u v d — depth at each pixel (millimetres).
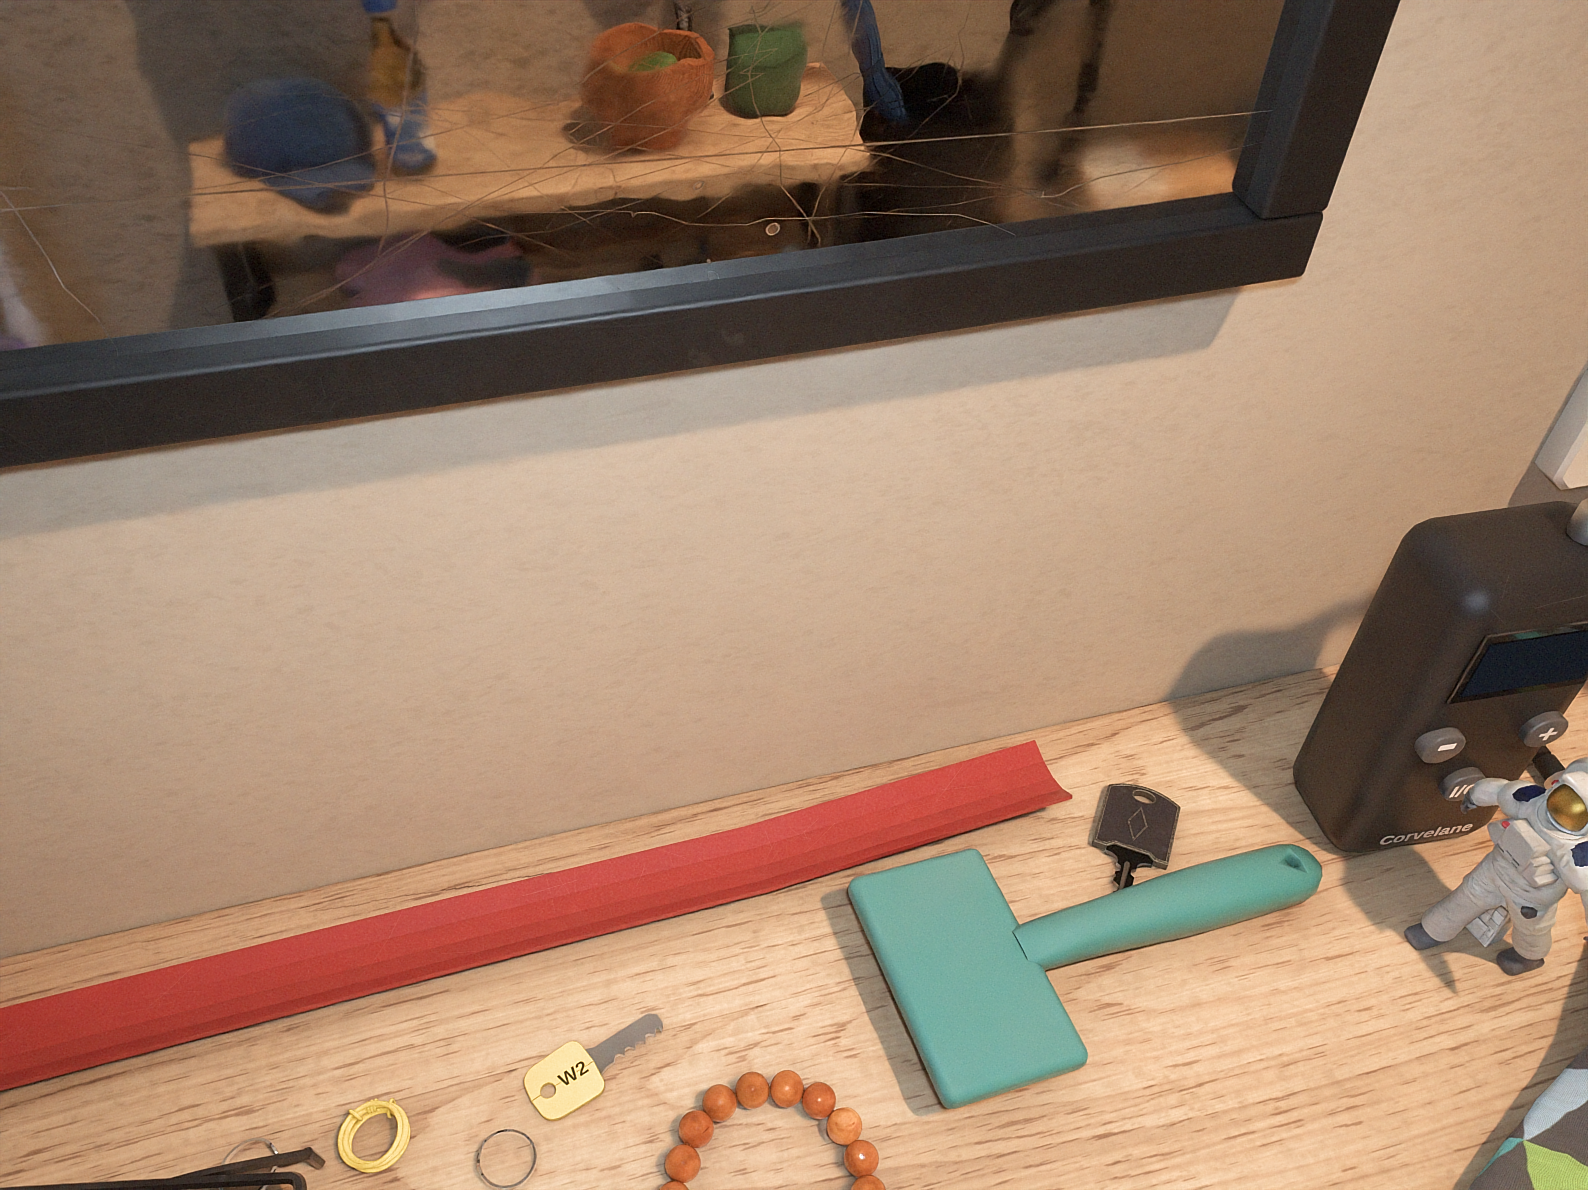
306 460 382
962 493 466
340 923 505
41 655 404
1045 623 532
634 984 490
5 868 464
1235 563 539
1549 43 402
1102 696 579
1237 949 507
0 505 365
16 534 373
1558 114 422
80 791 448
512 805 518
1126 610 541
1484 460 537
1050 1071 448
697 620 474
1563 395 522
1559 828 443
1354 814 516
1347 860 536
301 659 434
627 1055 472
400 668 450
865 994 490
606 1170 444
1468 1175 451
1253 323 448
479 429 391
